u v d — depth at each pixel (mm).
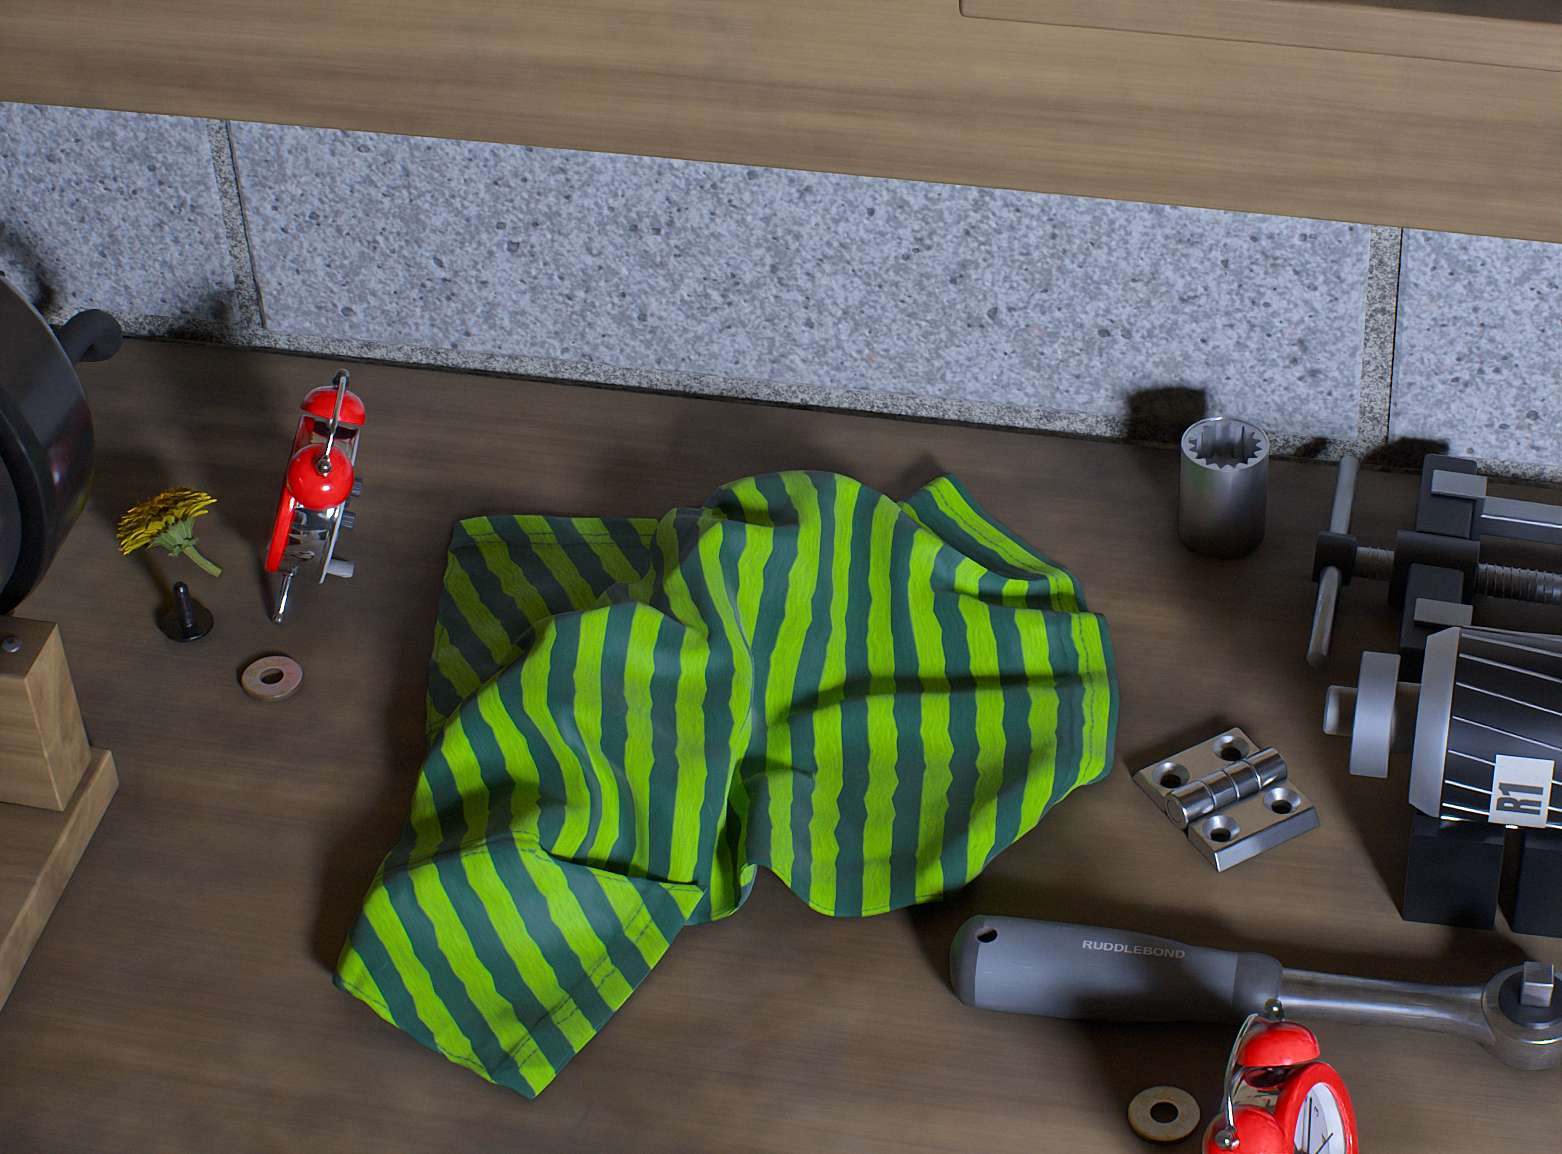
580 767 1086
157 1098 1011
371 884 1066
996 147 1175
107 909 1076
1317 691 1153
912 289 1246
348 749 1136
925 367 1268
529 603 1184
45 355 1068
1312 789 1115
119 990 1047
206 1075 1019
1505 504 1206
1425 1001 1017
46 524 1073
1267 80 1136
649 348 1288
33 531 1076
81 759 1099
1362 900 1074
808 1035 1032
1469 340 1211
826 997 1045
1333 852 1091
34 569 1088
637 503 1240
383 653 1175
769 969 1054
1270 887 1079
